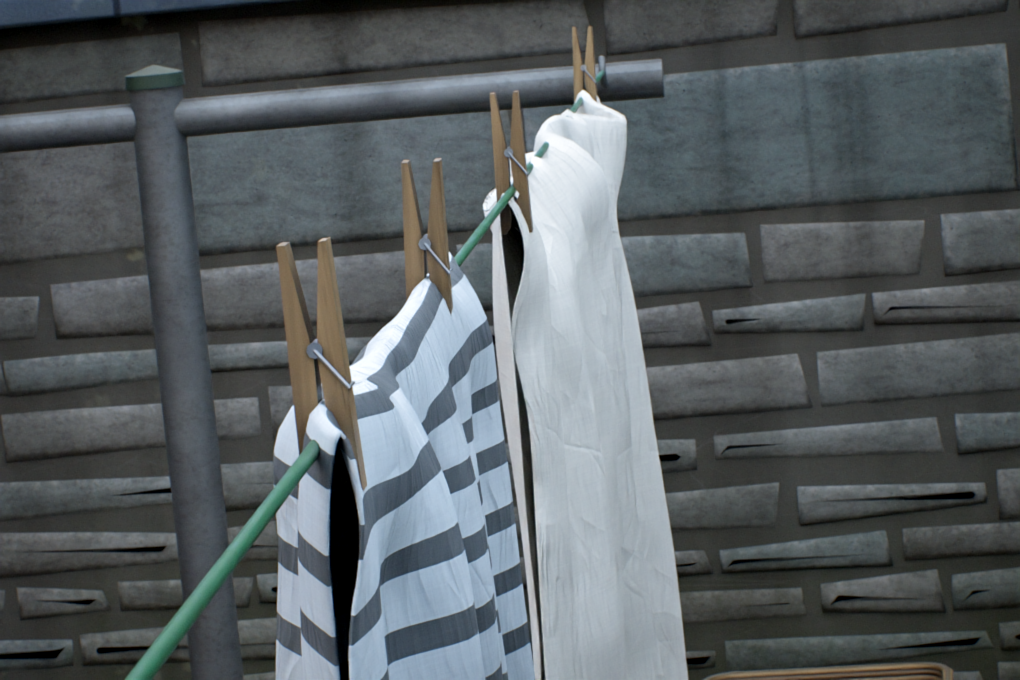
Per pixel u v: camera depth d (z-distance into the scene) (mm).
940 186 3566
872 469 3635
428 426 1005
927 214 3580
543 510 1528
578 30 3574
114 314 3677
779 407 3630
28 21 3581
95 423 3703
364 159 3622
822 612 3669
